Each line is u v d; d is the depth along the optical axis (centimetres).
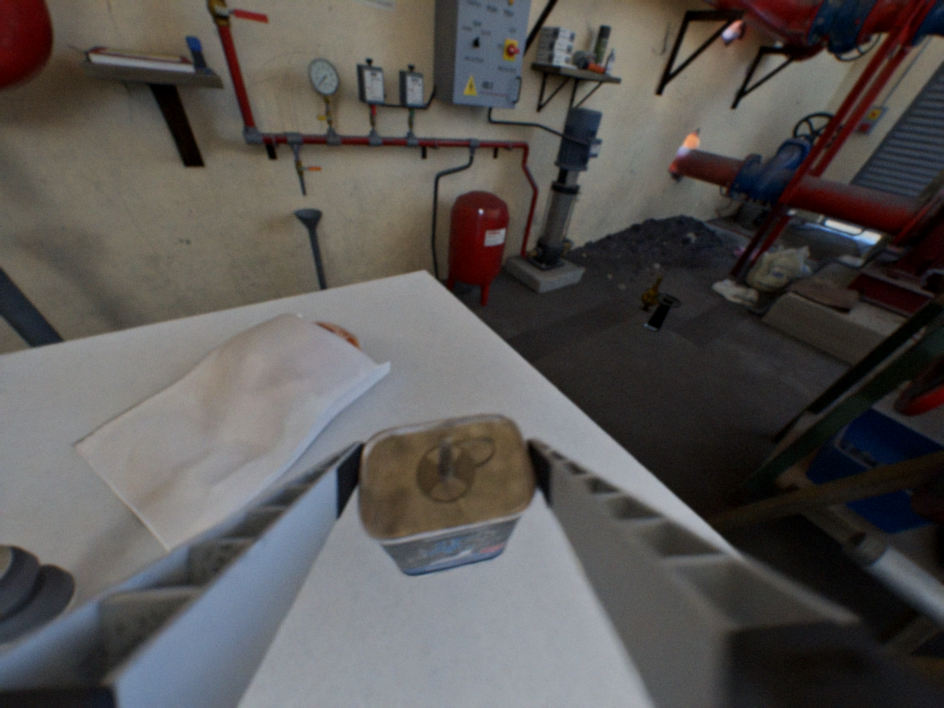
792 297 211.0
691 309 227.0
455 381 39.8
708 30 228.9
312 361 32.3
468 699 19.7
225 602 5.9
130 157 108.6
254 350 32.6
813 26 215.8
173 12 97.4
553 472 12.2
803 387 174.4
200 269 137.1
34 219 104.3
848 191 227.4
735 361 185.3
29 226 104.5
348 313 47.7
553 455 13.7
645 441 134.0
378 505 13.4
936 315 98.7
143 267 126.2
